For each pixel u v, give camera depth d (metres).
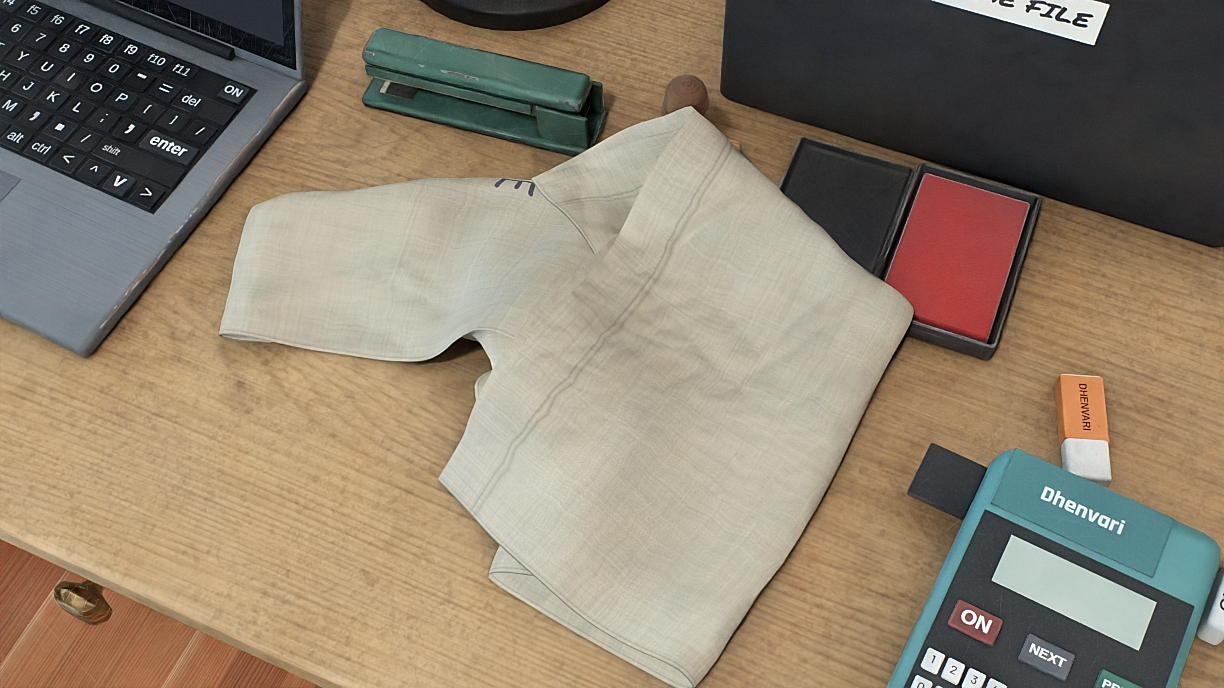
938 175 0.799
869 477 0.711
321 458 0.724
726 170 0.750
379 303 0.762
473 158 0.827
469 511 0.701
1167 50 0.679
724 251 0.755
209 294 0.780
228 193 0.818
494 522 0.689
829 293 0.735
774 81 0.812
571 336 0.706
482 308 0.719
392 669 0.664
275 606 0.682
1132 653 0.616
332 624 0.677
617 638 0.663
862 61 0.770
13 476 0.723
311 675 0.671
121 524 0.707
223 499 0.713
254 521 0.706
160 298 0.780
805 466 0.695
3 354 0.763
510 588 0.682
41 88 0.845
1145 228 0.788
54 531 0.706
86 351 0.752
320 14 0.893
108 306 0.762
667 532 0.688
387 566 0.692
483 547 0.696
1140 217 0.781
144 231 0.788
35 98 0.842
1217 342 0.748
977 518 0.654
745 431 0.705
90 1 0.879
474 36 0.879
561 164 0.796
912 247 0.768
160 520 0.708
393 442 0.728
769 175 0.815
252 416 0.739
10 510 0.713
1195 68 0.681
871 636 0.667
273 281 0.760
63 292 0.767
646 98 0.848
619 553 0.679
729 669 0.660
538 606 0.677
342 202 0.774
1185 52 0.675
